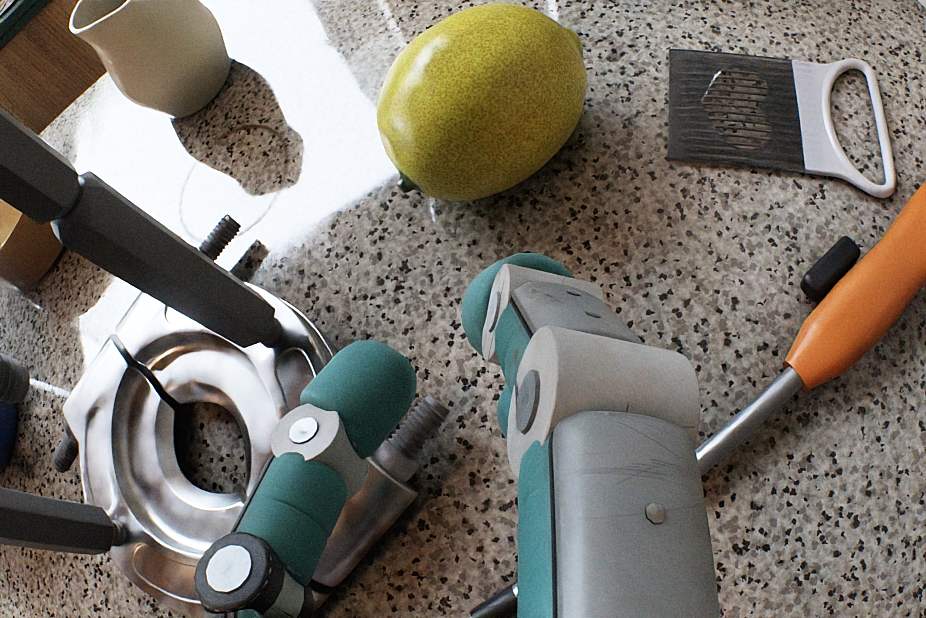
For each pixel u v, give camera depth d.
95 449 0.262
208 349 0.271
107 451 0.258
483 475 0.237
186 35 0.308
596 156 0.269
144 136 0.368
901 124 0.229
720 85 0.263
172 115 0.352
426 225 0.281
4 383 0.153
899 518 0.181
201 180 0.335
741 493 0.206
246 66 0.359
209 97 0.351
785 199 0.237
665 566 0.050
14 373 0.156
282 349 0.247
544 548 0.055
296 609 0.106
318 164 0.312
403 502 0.223
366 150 0.305
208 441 0.276
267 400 0.253
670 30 0.281
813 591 0.184
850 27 0.253
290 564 0.107
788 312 0.222
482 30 0.220
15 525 0.177
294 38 0.355
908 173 0.221
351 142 0.310
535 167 0.246
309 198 0.306
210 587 0.101
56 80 0.978
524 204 0.270
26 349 0.341
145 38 0.291
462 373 0.253
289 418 0.131
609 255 0.252
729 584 0.195
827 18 0.258
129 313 0.281
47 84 0.972
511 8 0.228
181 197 0.335
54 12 0.860
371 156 0.303
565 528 0.054
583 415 0.061
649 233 0.250
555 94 0.225
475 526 0.231
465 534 0.231
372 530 0.220
